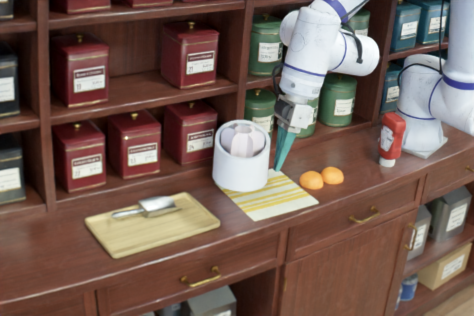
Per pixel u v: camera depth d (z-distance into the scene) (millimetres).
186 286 1577
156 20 1843
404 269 2301
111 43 1757
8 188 1462
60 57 1533
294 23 1698
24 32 1486
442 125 2456
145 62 1853
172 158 1882
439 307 2702
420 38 2480
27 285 1239
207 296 1826
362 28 2200
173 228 1577
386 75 2387
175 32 1762
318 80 1513
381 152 2089
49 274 1297
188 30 1784
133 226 1549
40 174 1519
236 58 1868
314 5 1728
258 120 2014
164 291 1528
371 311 2247
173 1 1712
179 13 1673
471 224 2803
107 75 1599
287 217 1728
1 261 1289
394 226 2159
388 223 2128
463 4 1926
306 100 1532
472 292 2828
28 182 1591
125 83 1752
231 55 1885
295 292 1890
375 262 2158
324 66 1517
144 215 1596
